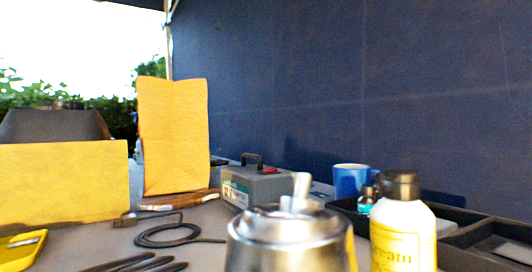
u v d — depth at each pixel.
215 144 1.846
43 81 6.587
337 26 0.909
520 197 0.539
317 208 0.239
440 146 0.653
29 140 0.514
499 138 0.560
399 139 0.737
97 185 0.542
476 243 0.418
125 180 0.567
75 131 0.552
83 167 0.530
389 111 0.759
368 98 0.815
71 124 0.554
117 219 0.514
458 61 0.616
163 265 0.360
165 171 0.746
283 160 1.194
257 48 1.337
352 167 0.676
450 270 0.341
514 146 0.542
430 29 0.664
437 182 0.662
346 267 0.199
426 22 0.671
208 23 1.843
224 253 0.404
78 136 0.552
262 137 1.335
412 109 0.706
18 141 0.509
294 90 1.109
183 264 0.363
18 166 0.485
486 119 0.577
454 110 0.626
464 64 0.607
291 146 1.141
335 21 0.915
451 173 0.636
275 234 0.195
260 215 0.207
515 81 0.536
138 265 0.361
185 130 0.746
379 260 0.263
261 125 1.338
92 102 2.693
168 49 2.629
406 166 0.724
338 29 0.906
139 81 0.702
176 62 2.539
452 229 0.441
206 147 0.762
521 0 0.530
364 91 0.826
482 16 0.577
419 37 0.687
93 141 0.538
